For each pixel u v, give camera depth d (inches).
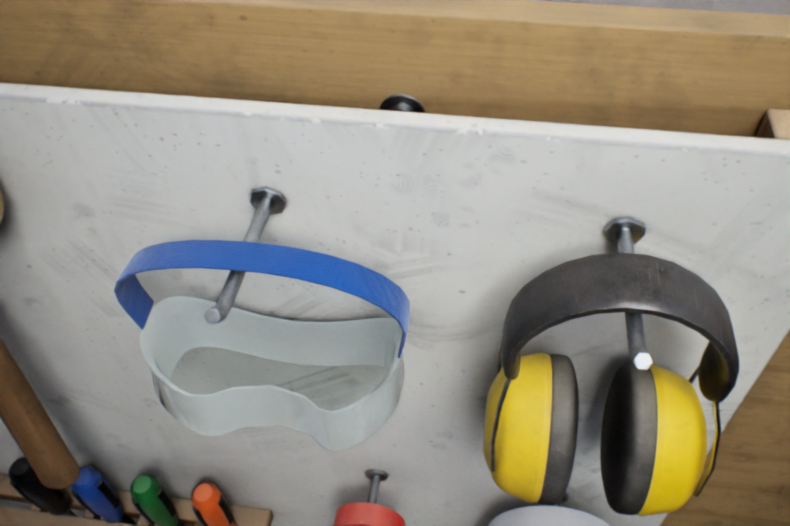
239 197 15.96
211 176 15.57
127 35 14.76
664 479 15.53
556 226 15.32
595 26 13.24
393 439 23.96
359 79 14.83
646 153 13.53
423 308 18.17
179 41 14.71
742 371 18.41
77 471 23.60
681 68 13.65
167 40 14.73
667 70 13.72
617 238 14.93
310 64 14.71
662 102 14.28
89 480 27.31
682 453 15.44
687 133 13.56
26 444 21.69
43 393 24.92
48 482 23.13
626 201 14.51
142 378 23.07
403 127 13.86
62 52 15.32
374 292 14.70
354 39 14.12
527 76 14.24
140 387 23.57
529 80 14.30
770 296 16.10
